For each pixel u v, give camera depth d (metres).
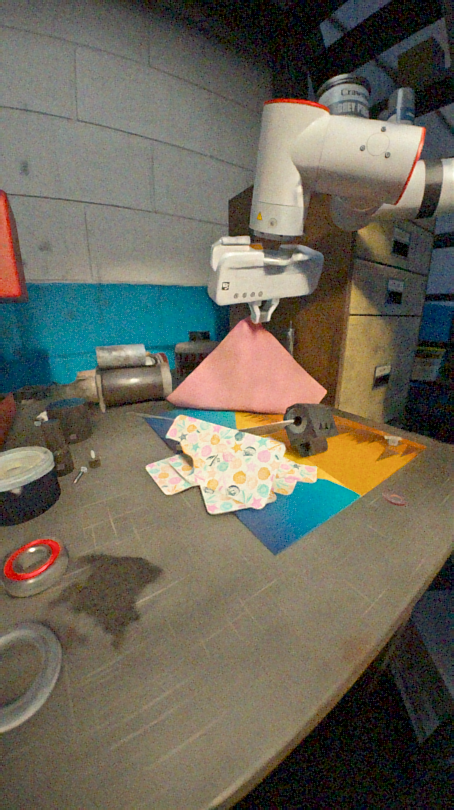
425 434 1.725
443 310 2.399
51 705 0.113
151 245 0.852
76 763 0.092
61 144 0.642
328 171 0.277
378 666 0.455
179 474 0.312
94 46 0.598
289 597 0.173
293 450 0.366
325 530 0.230
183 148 0.819
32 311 0.719
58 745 0.098
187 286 0.963
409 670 0.582
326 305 0.552
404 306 0.652
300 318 0.618
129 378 0.553
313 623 0.155
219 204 0.941
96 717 0.110
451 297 1.034
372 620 0.154
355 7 1.000
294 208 0.318
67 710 0.112
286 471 0.309
